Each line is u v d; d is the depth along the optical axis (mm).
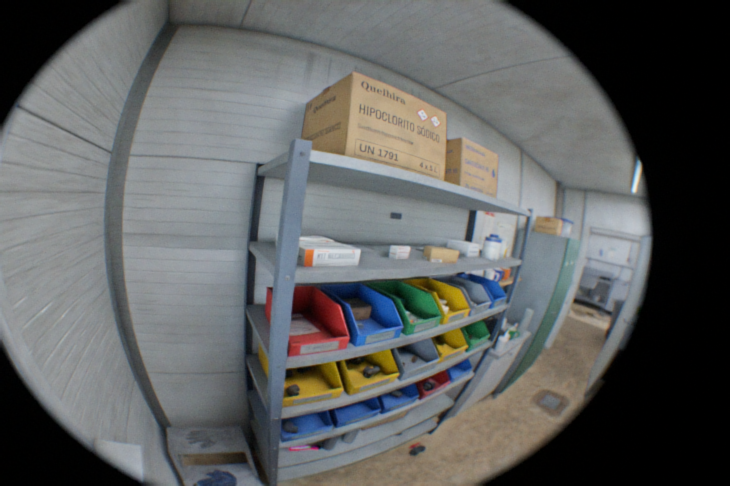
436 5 402
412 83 1015
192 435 781
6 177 159
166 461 584
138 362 767
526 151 1563
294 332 726
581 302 3923
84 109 339
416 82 1023
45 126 223
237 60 706
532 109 886
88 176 468
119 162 641
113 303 678
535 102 802
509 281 1442
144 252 736
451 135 1172
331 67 848
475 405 1473
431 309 853
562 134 994
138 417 577
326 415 785
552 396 1234
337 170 582
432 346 934
